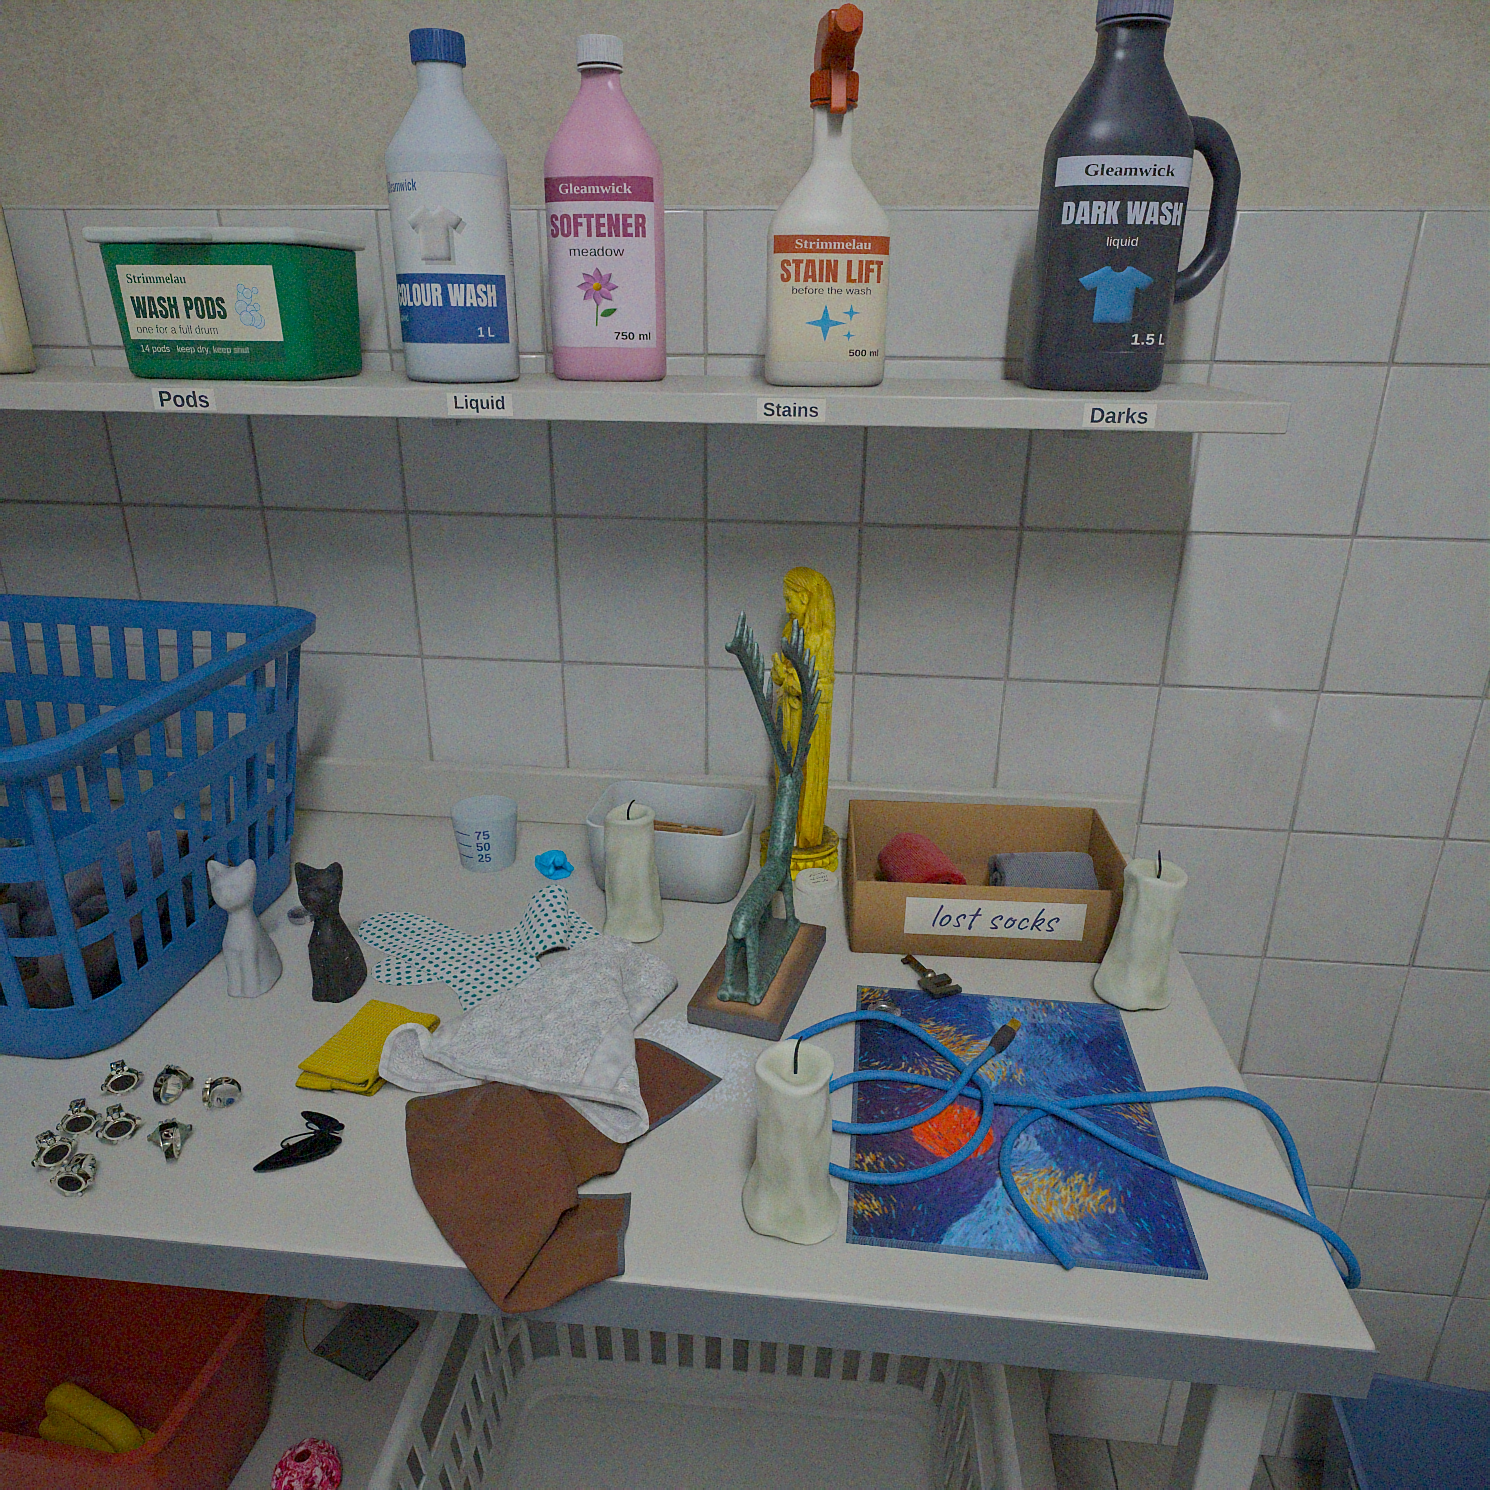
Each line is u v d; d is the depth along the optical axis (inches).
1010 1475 37.25
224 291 33.54
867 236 32.67
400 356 41.45
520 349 40.91
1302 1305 24.13
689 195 38.68
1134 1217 26.26
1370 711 42.66
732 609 43.74
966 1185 27.18
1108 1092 30.49
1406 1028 47.54
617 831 36.62
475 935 38.13
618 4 36.78
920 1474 47.49
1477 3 34.42
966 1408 43.49
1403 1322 53.44
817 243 32.58
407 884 41.48
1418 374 38.17
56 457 44.27
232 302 33.64
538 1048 30.73
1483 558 40.17
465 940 37.40
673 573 43.46
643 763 46.60
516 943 37.39
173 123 39.52
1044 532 41.42
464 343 33.77
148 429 43.46
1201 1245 25.67
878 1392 49.70
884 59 36.58
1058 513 41.11
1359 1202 51.11
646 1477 47.26
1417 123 35.73
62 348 42.71
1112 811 43.74
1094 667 43.12
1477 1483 50.94
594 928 38.45
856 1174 27.13
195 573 45.50
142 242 33.33
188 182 40.20
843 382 34.12
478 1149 27.34
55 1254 26.06
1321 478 39.73
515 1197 25.93
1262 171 36.66
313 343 34.41
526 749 46.92
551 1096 29.75
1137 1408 57.26
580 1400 50.58
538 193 39.15
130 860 37.89
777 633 43.92
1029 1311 23.92
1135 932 33.53
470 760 47.38
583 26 37.11
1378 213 36.54
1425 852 44.54
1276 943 46.69
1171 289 32.55
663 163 38.39
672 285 39.56
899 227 38.13
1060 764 44.74
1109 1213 26.37
